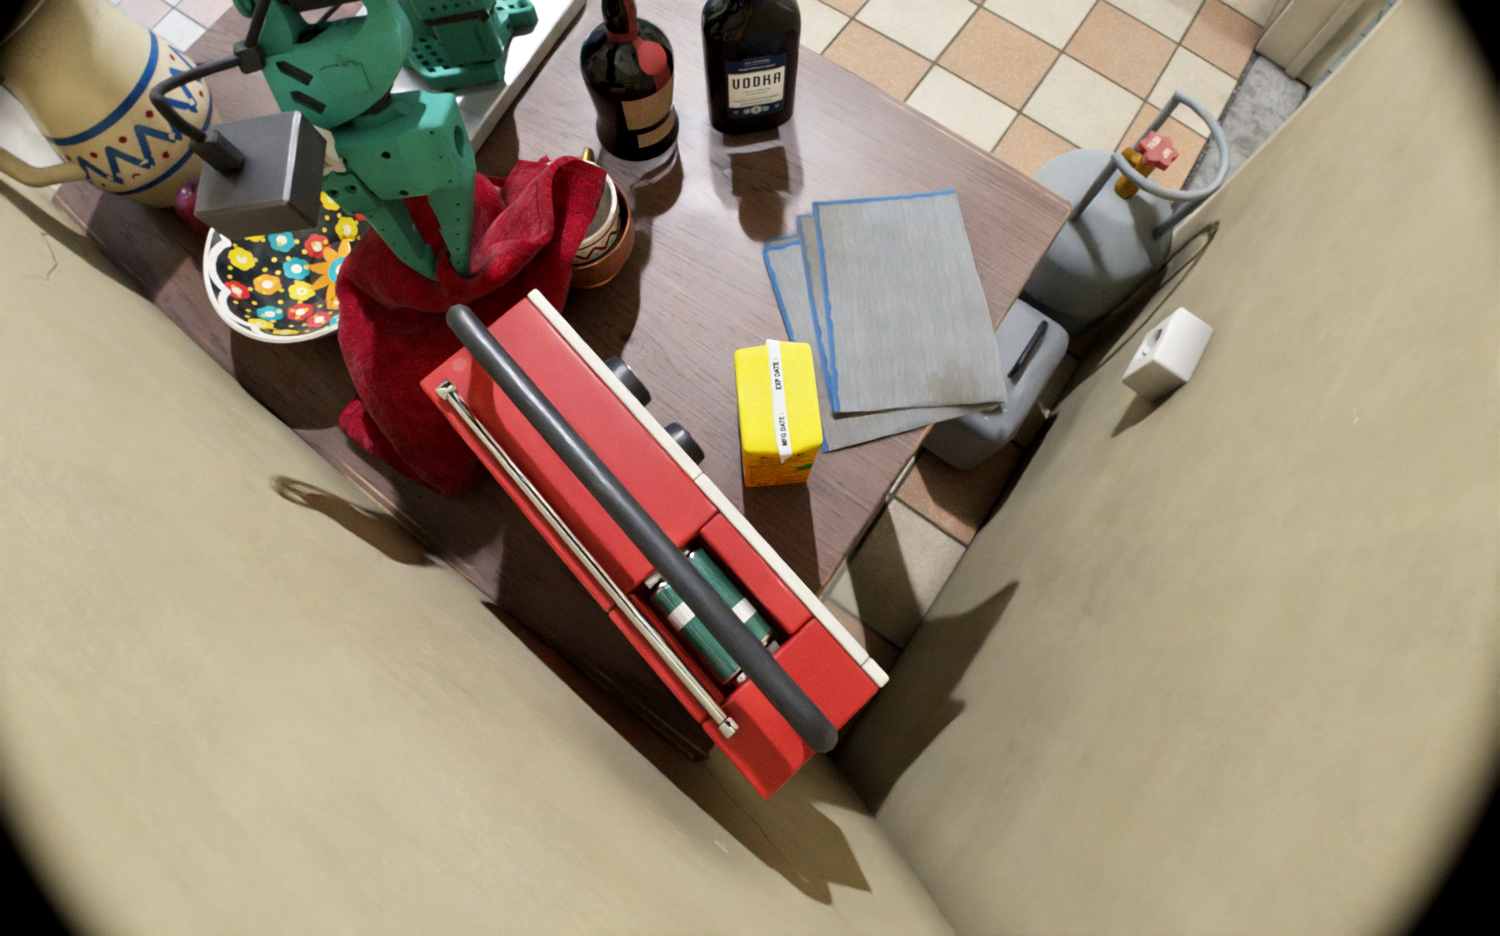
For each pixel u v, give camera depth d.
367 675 0.210
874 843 0.576
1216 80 1.432
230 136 0.264
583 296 0.497
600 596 0.307
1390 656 0.260
